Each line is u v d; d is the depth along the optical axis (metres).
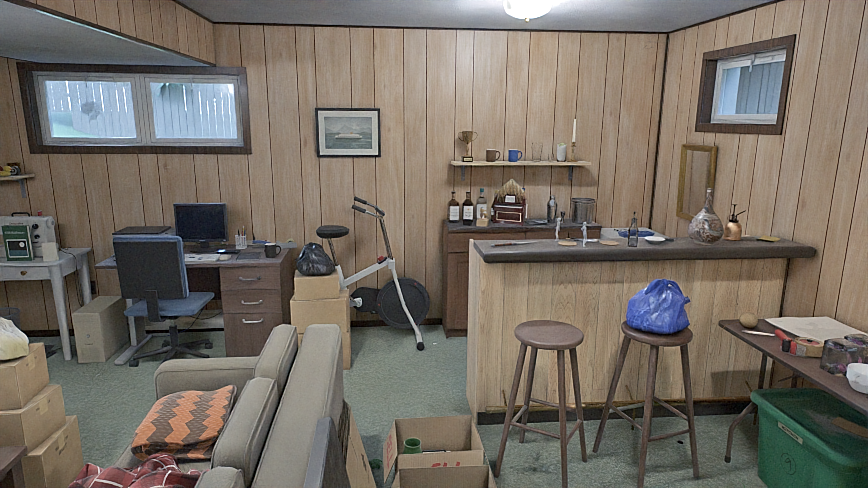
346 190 4.542
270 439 1.770
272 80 4.307
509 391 3.232
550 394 3.262
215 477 1.470
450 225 4.407
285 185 4.486
